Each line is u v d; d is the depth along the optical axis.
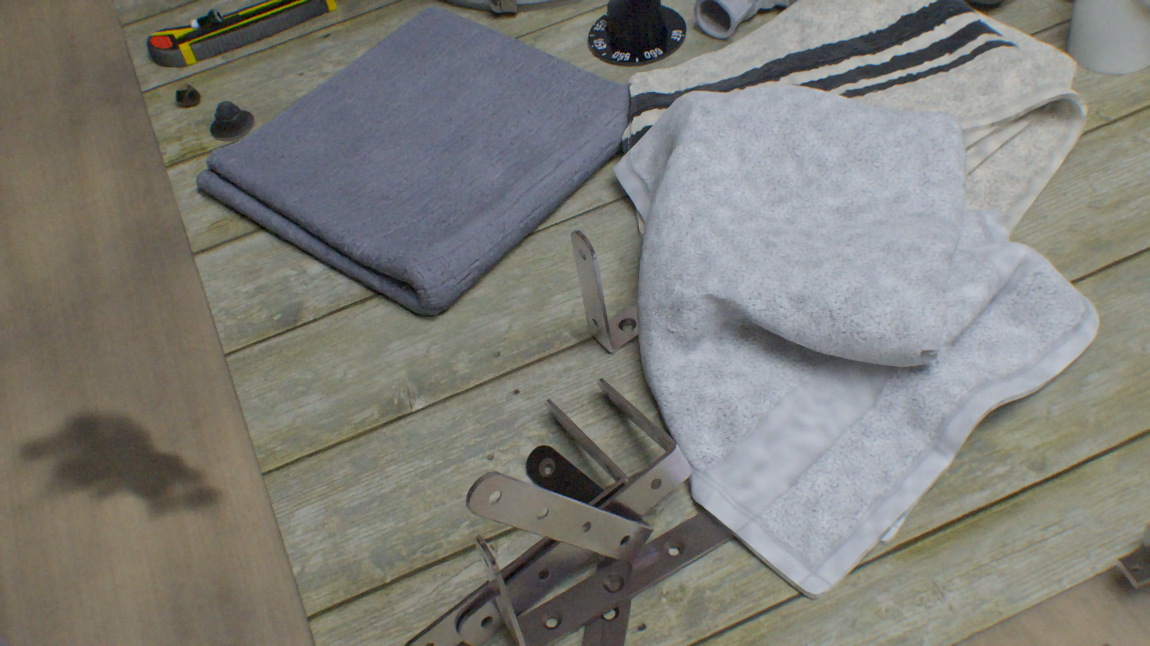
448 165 0.736
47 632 0.587
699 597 0.551
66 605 0.595
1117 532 0.544
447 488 0.608
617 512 0.556
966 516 0.559
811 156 0.642
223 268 0.733
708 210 0.624
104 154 0.823
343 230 0.703
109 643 0.578
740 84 0.730
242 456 0.640
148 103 0.851
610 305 0.672
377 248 0.685
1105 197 0.674
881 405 0.593
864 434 0.585
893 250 0.590
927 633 0.526
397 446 0.629
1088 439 0.577
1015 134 0.689
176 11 0.922
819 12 0.754
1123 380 0.595
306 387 0.663
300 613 0.575
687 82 0.745
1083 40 0.735
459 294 0.680
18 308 0.736
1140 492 0.555
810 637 0.531
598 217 0.718
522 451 0.616
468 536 0.588
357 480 0.618
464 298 0.690
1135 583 0.512
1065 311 0.599
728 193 0.632
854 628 0.531
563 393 0.637
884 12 0.742
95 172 0.811
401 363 0.665
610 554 0.543
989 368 0.588
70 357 0.704
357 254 0.692
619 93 0.751
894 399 0.589
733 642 0.535
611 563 0.565
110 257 0.755
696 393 0.600
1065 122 0.696
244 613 0.579
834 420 0.590
